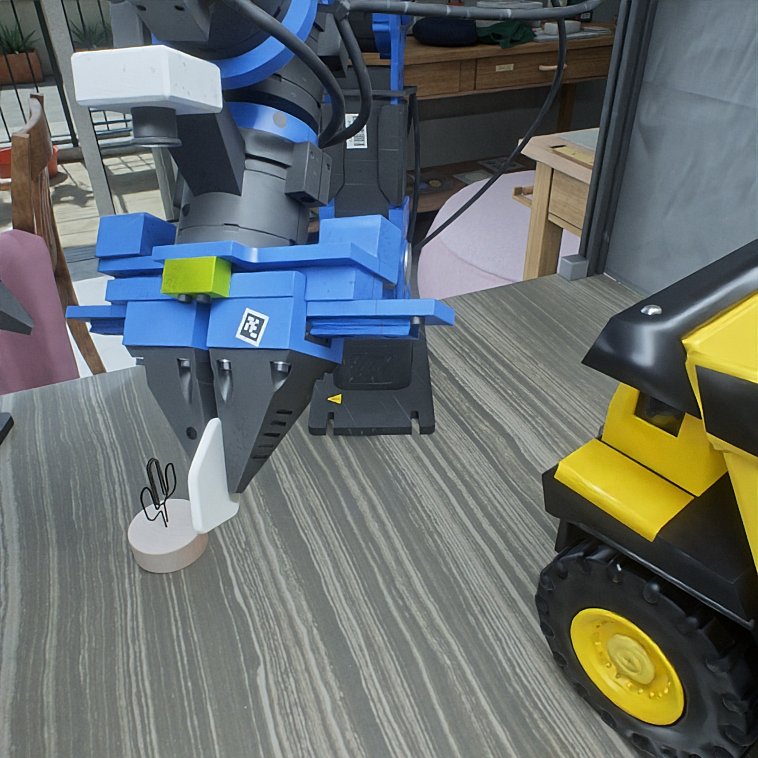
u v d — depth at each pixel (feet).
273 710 1.414
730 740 1.116
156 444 2.140
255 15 0.727
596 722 1.385
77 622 1.599
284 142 0.913
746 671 1.080
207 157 0.853
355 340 2.193
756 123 2.248
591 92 10.257
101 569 1.729
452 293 6.129
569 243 5.768
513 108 9.843
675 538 1.038
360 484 1.977
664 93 2.558
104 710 1.419
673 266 2.739
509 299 2.922
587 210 2.974
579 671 1.379
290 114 0.968
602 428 1.297
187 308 0.928
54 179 11.979
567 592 1.311
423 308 0.792
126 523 1.860
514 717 1.396
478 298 2.934
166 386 0.963
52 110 16.448
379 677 1.473
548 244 3.879
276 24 0.740
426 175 9.138
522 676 1.471
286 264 0.875
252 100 0.938
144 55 0.679
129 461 2.074
